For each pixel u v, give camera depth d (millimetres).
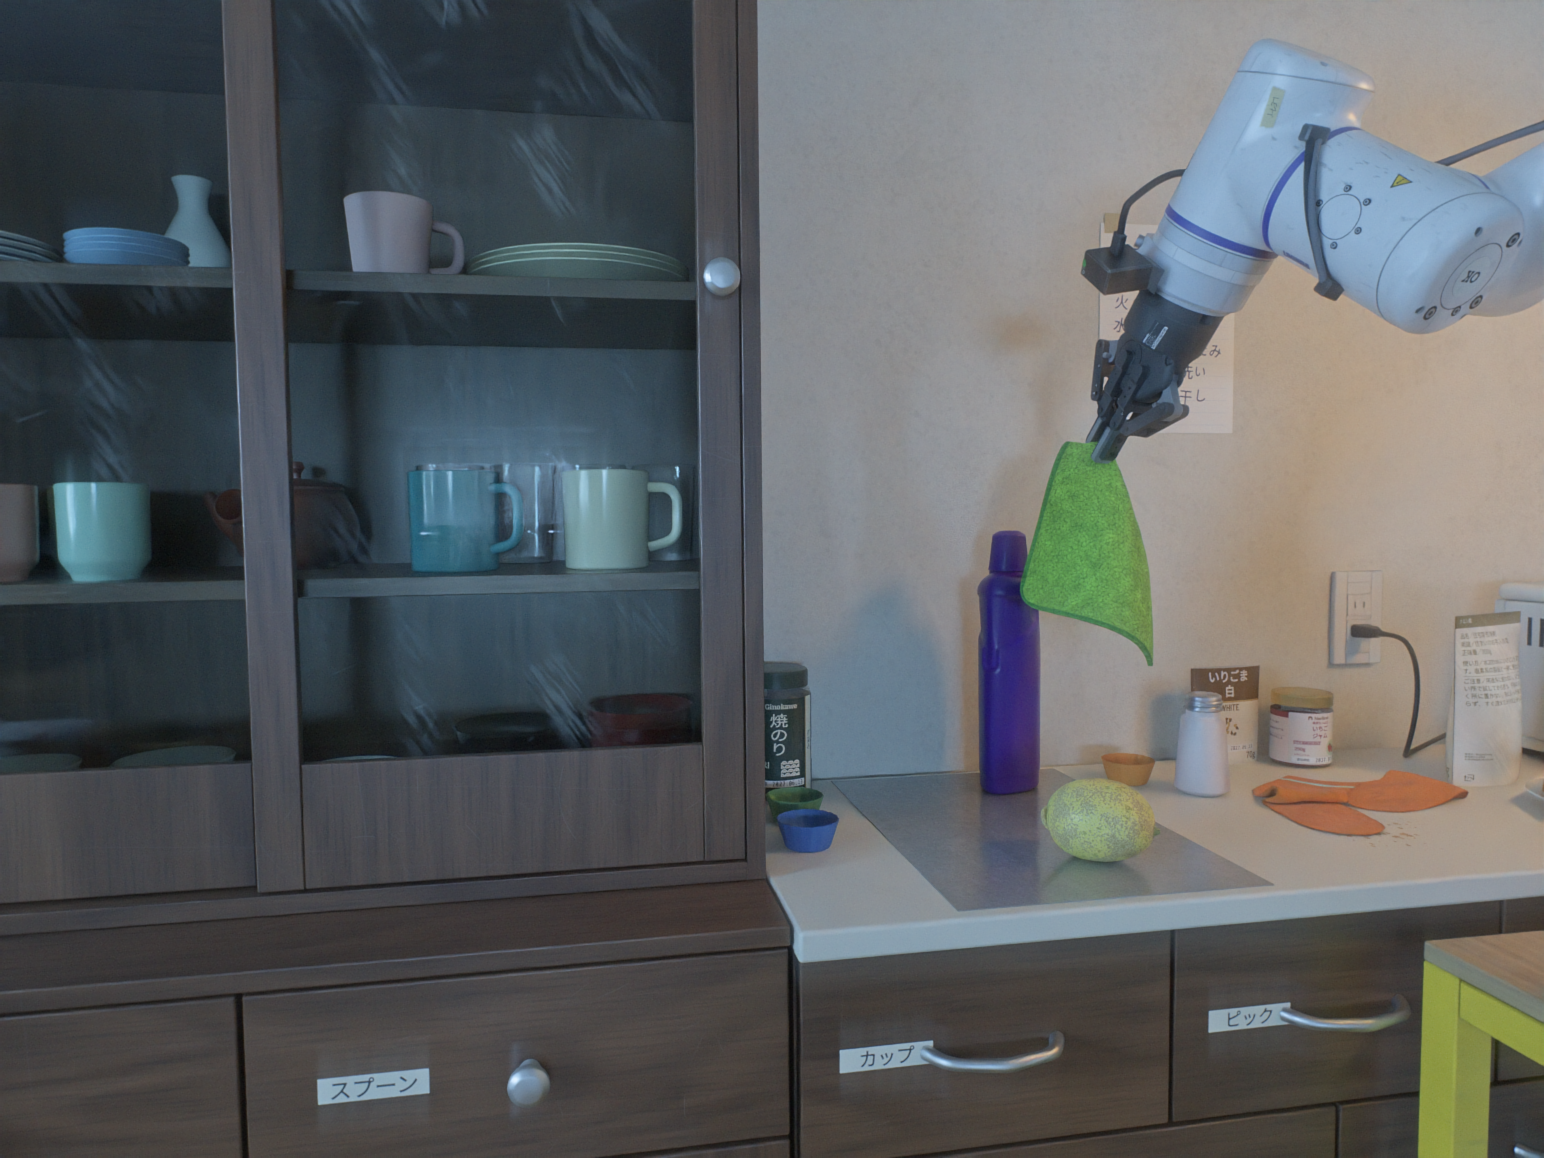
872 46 1173
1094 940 824
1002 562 1122
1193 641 1289
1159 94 1239
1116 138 1232
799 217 1169
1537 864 895
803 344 1179
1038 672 1137
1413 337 1320
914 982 799
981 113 1201
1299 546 1308
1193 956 841
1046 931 801
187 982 703
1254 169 787
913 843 964
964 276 1208
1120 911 812
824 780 1198
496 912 810
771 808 1034
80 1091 695
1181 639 1286
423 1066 735
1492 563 1361
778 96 1157
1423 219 690
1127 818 876
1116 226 1237
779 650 1194
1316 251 747
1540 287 814
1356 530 1322
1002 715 1113
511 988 743
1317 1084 870
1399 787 1102
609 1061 759
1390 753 1301
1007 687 1111
